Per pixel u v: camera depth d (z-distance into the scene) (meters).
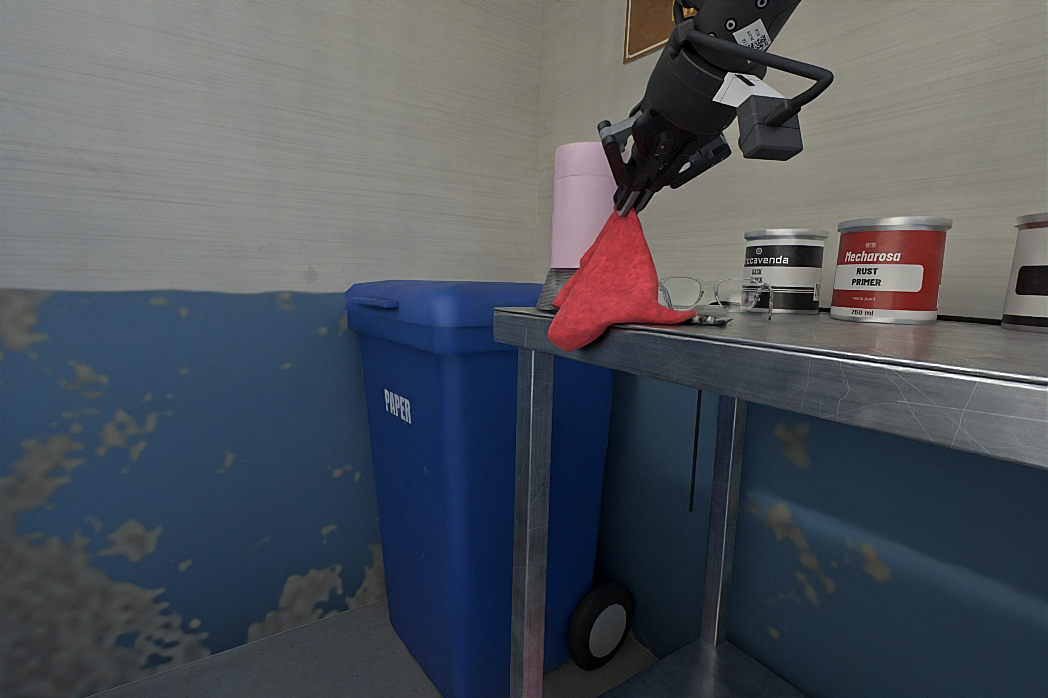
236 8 1.052
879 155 0.775
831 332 0.434
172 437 1.087
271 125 1.114
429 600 1.037
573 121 1.365
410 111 1.279
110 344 1.009
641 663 1.202
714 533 0.967
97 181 0.966
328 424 1.267
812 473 0.886
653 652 1.227
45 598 1.004
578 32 1.328
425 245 1.348
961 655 0.725
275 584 1.246
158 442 1.074
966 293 0.698
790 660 0.938
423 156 1.313
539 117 1.491
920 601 0.763
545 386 0.665
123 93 0.971
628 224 0.503
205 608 1.166
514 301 0.884
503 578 0.999
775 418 0.937
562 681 1.141
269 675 1.135
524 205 1.503
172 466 1.094
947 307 0.716
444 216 1.367
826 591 0.877
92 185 0.963
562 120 1.403
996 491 0.683
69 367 0.979
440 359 0.854
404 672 1.154
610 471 1.319
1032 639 0.661
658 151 0.424
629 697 0.857
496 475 0.942
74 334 0.976
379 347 1.063
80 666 1.050
